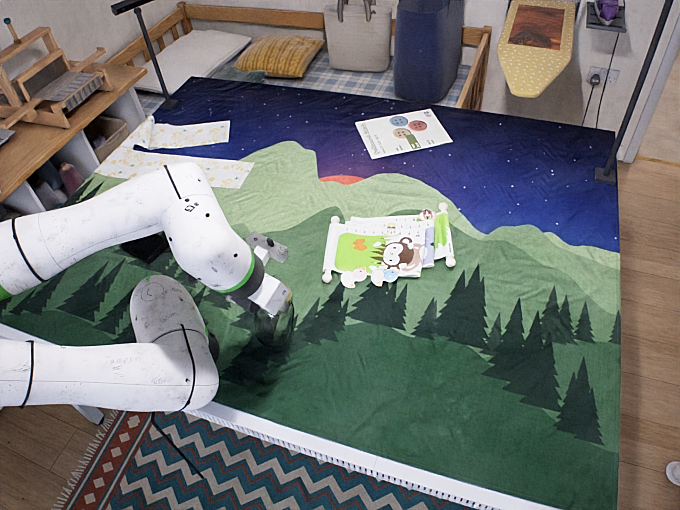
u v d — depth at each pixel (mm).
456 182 1550
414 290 1285
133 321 1009
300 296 1299
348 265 1342
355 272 1320
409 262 1333
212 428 1907
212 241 782
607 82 2505
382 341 1192
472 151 1648
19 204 2071
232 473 1785
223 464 1809
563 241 1358
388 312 1246
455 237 1397
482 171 1577
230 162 1698
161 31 2932
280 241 1436
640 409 1828
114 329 1269
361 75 2672
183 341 944
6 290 781
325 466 1782
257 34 3077
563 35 2044
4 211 1729
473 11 2510
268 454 1824
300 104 1915
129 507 1719
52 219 798
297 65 2631
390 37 2575
